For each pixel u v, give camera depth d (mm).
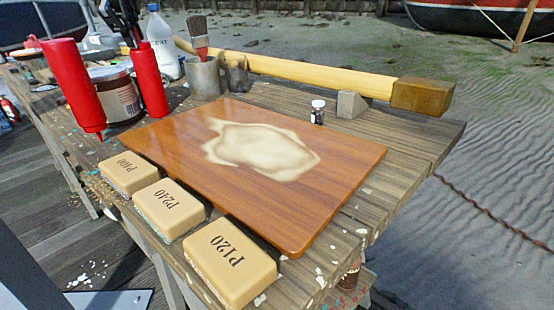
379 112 666
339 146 517
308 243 338
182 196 392
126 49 1395
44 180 1957
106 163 479
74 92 531
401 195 416
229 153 519
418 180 460
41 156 2251
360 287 865
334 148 512
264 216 375
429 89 520
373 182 445
